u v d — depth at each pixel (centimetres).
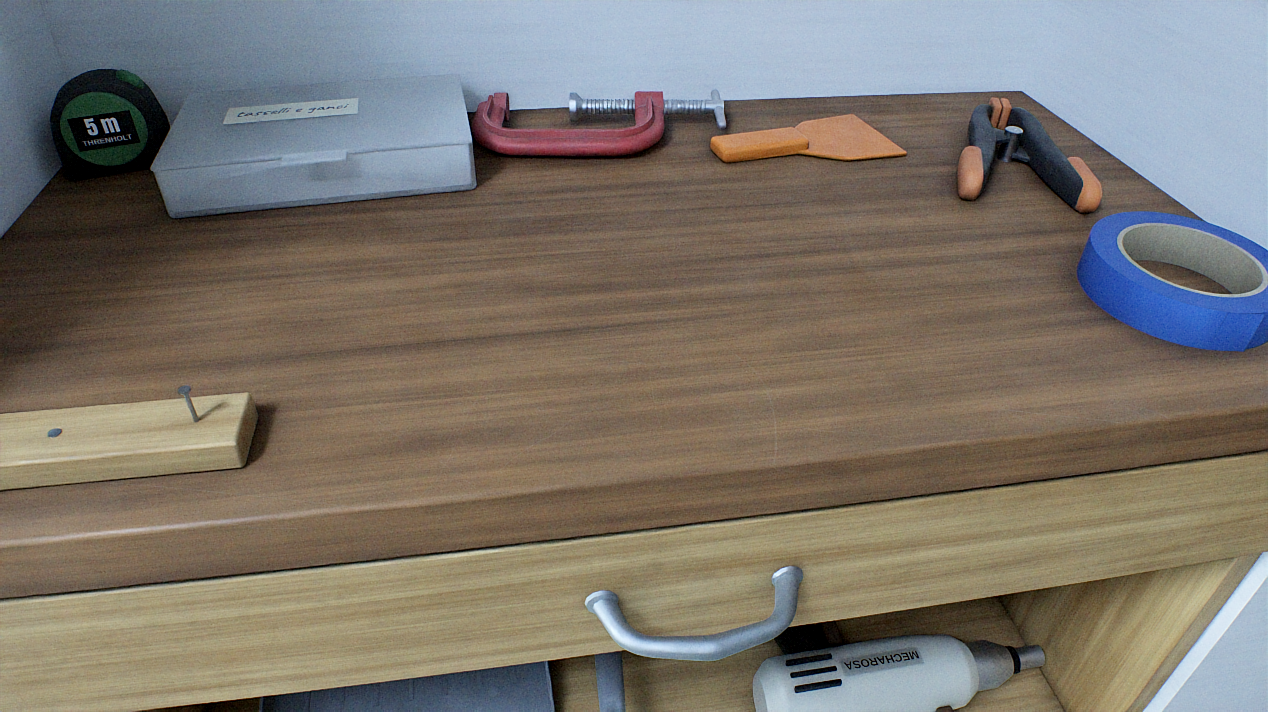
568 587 40.2
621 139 60.6
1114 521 44.9
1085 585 69.3
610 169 60.1
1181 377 42.4
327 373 41.2
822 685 67.4
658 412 39.5
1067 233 54.2
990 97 73.7
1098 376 42.4
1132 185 60.3
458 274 48.6
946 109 71.0
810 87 72.3
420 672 42.5
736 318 45.7
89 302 45.7
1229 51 53.2
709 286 48.2
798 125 66.3
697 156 62.1
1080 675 70.8
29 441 34.7
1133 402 40.8
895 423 39.2
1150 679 62.6
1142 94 61.3
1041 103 73.2
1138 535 46.2
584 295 47.2
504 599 39.9
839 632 74.9
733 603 43.3
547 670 72.5
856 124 66.8
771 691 68.0
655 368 42.1
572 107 64.6
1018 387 41.5
